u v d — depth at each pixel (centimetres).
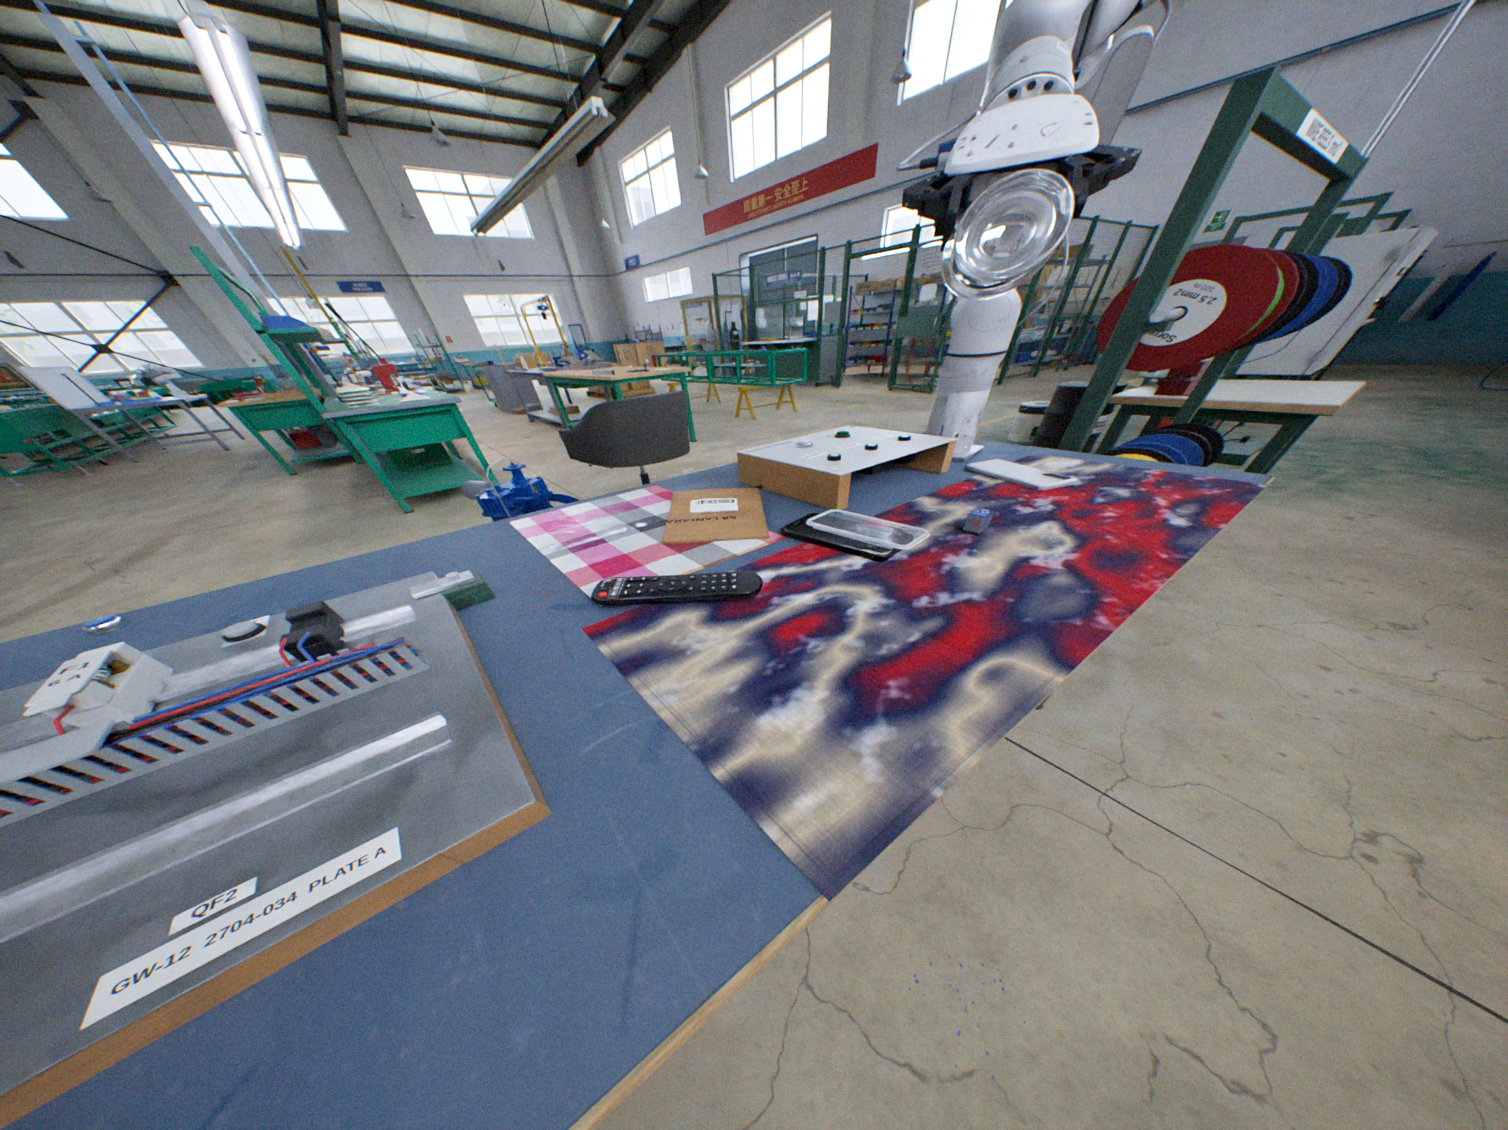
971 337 70.5
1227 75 563.2
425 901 22.1
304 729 29.7
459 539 64.9
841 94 889.6
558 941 20.3
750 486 78.2
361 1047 17.6
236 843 22.9
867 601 43.1
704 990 18.4
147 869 21.4
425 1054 17.3
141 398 562.7
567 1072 16.6
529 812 24.3
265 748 28.5
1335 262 95.8
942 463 75.9
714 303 871.6
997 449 89.0
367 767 26.5
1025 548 50.7
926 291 549.5
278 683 30.3
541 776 28.1
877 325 828.4
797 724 30.3
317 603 39.4
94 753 25.2
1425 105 484.4
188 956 18.6
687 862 22.9
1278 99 60.2
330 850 22.2
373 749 27.7
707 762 28.1
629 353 1478.0
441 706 30.8
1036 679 32.5
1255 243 613.5
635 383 836.6
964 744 28.0
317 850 22.3
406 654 32.8
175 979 17.9
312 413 415.7
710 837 24.0
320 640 35.3
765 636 39.3
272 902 20.2
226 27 179.2
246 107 232.0
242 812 24.4
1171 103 605.2
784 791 26.0
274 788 25.4
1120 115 34.2
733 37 987.4
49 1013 17.2
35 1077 15.9
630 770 28.1
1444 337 546.1
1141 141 641.0
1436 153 493.2
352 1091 16.5
